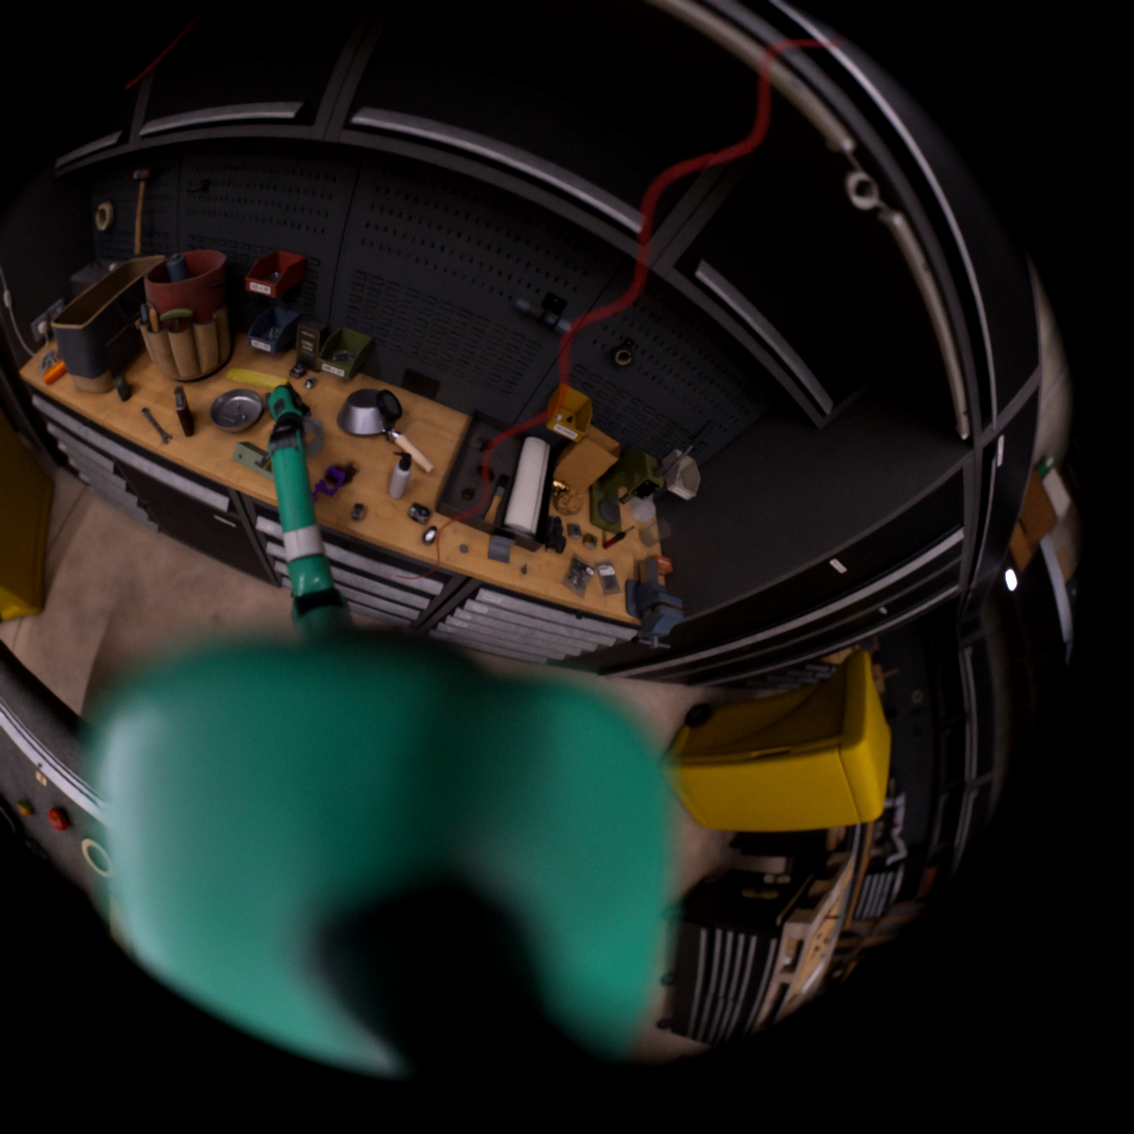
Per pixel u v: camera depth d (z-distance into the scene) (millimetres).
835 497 598
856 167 97
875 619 914
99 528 1005
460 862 56
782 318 497
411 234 650
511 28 163
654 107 256
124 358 574
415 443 958
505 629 1154
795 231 347
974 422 201
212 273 527
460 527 878
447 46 196
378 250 685
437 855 56
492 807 68
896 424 445
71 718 305
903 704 1452
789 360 541
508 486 1017
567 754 83
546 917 51
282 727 60
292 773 55
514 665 103
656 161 339
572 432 927
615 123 299
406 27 150
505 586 875
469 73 246
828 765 794
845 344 476
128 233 461
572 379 938
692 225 415
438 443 994
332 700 68
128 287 466
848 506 557
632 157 344
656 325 761
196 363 662
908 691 1462
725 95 159
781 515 749
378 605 1173
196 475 696
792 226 342
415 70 235
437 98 287
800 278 415
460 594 1000
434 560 810
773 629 976
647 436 1064
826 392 587
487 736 79
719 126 246
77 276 396
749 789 1144
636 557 1103
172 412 655
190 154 337
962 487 310
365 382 1000
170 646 1009
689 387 886
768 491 812
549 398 994
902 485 420
